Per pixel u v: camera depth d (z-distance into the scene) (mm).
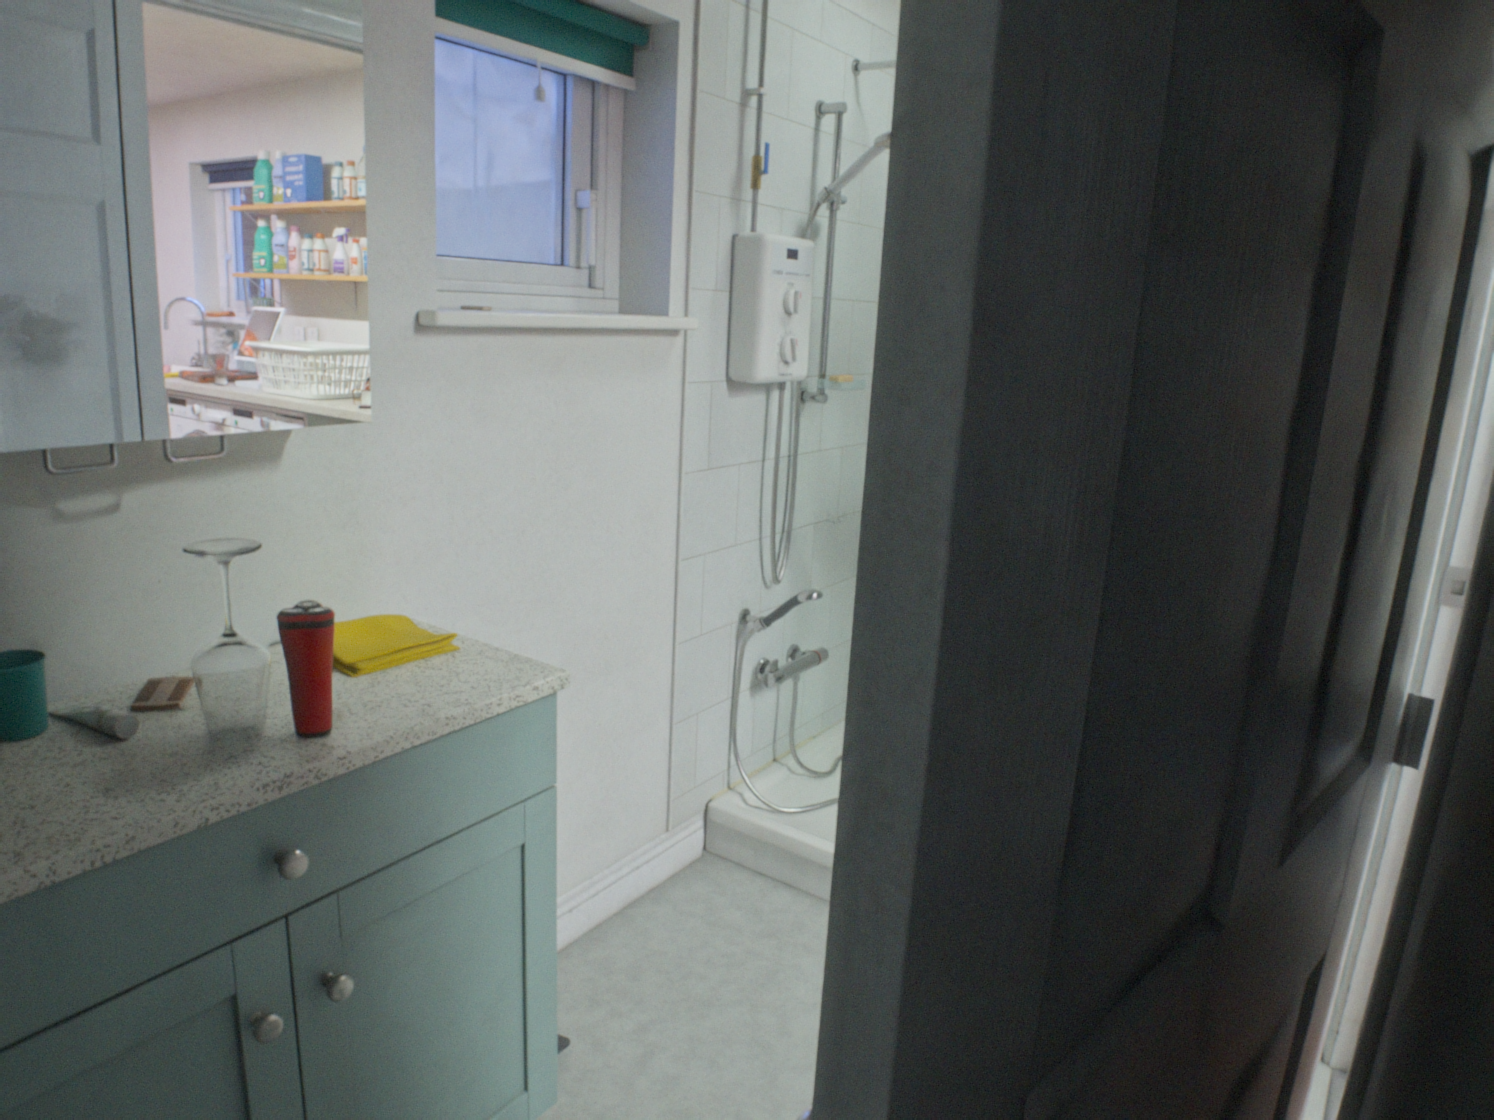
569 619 2024
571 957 2134
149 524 1310
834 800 2635
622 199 2130
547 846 1480
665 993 2038
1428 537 881
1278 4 428
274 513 1457
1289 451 559
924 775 324
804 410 2610
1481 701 772
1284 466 539
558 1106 1728
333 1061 1216
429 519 1692
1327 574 643
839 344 2698
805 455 2654
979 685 336
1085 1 299
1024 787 378
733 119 2157
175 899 1011
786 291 2278
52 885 907
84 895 933
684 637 2349
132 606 1310
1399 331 666
